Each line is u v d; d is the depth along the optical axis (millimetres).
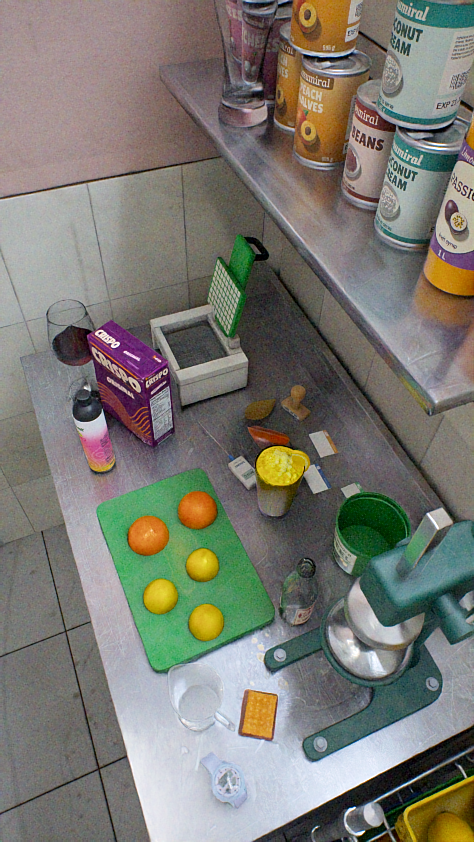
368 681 713
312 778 832
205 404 1261
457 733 872
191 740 859
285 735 866
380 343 582
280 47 780
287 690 905
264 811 807
